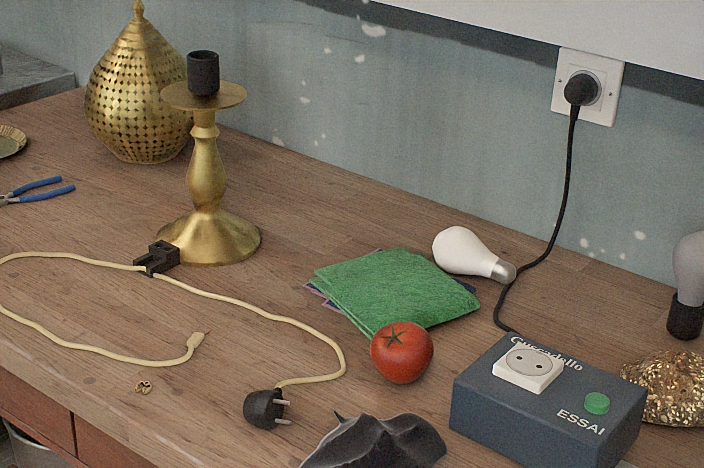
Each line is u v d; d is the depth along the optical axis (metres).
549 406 0.882
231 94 1.157
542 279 1.200
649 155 1.160
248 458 0.893
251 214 1.321
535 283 1.191
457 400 0.919
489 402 0.895
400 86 1.351
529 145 1.257
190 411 0.948
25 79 1.749
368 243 1.263
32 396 1.121
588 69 1.158
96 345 1.039
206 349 1.041
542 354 0.932
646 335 1.100
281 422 0.924
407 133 1.373
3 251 1.206
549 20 1.178
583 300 1.161
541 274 1.211
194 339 1.044
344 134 1.446
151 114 1.376
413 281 1.142
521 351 0.935
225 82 1.193
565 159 1.232
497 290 1.173
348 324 1.094
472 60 1.265
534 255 1.253
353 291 1.117
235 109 1.571
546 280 1.198
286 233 1.278
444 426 0.944
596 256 1.254
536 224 1.293
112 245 1.230
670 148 1.141
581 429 0.855
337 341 1.064
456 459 0.903
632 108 1.152
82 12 1.725
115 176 1.409
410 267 1.171
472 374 0.920
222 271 1.185
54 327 1.065
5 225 1.265
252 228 1.258
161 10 1.596
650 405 0.953
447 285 1.136
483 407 0.901
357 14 1.353
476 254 1.169
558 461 0.869
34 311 1.091
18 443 1.534
